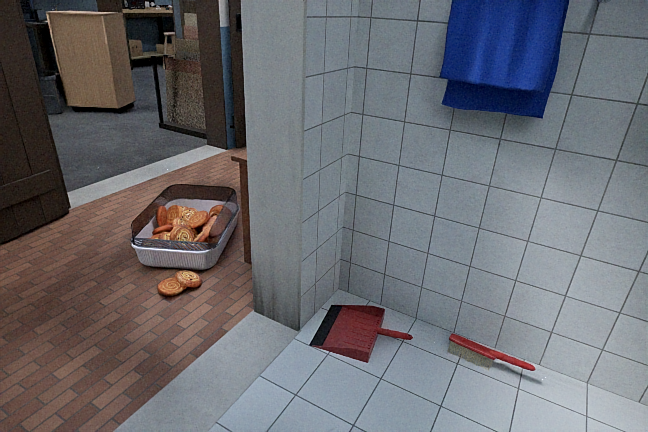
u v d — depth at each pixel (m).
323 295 1.659
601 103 1.074
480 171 1.297
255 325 1.556
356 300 1.718
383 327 1.582
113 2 4.292
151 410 1.216
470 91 1.175
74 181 2.647
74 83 4.015
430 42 1.227
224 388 1.298
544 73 1.037
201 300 1.672
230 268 1.878
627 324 1.246
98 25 3.768
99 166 2.892
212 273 1.838
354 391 1.314
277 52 1.137
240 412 1.227
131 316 1.569
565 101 1.113
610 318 1.265
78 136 3.463
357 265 1.682
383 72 1.332
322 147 1.330
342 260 1.712
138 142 3.391
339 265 1.723
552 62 1.061
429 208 1.430
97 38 3.819
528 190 1.246
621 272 1.201
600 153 1.117
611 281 1.224
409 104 1.329
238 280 1.802
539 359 1.436
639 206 1.117
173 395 1.266
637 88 1.024
